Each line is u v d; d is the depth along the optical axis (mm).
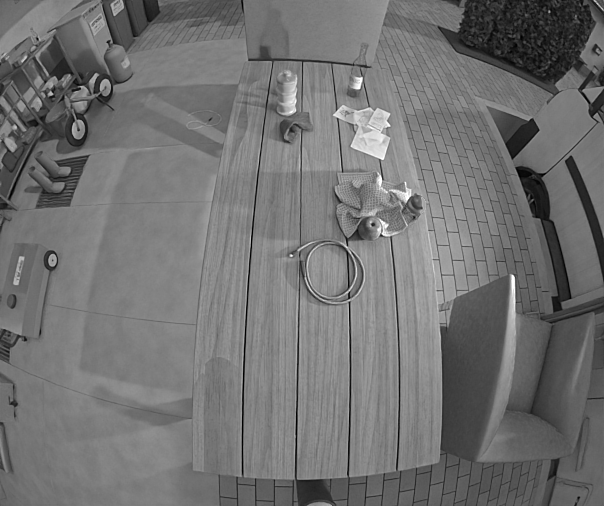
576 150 1423
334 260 799
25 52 1157
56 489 924
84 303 1434
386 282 782
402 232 841
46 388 1205
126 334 1394
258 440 618
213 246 798
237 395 658
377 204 780
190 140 1889
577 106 1288
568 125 1454
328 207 858
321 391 672
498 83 2529
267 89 1051
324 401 663
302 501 618
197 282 1527
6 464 819
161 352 1376
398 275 791
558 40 1947
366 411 655
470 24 2409
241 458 599
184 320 1448
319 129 975
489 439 643
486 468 1158
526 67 2913
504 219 1782
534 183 2049
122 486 1052
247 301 772
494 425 659
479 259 1653
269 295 756
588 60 3509
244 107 1006
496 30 2368
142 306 1458
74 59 1876
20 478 852
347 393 672
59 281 1467
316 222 838
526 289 1590
